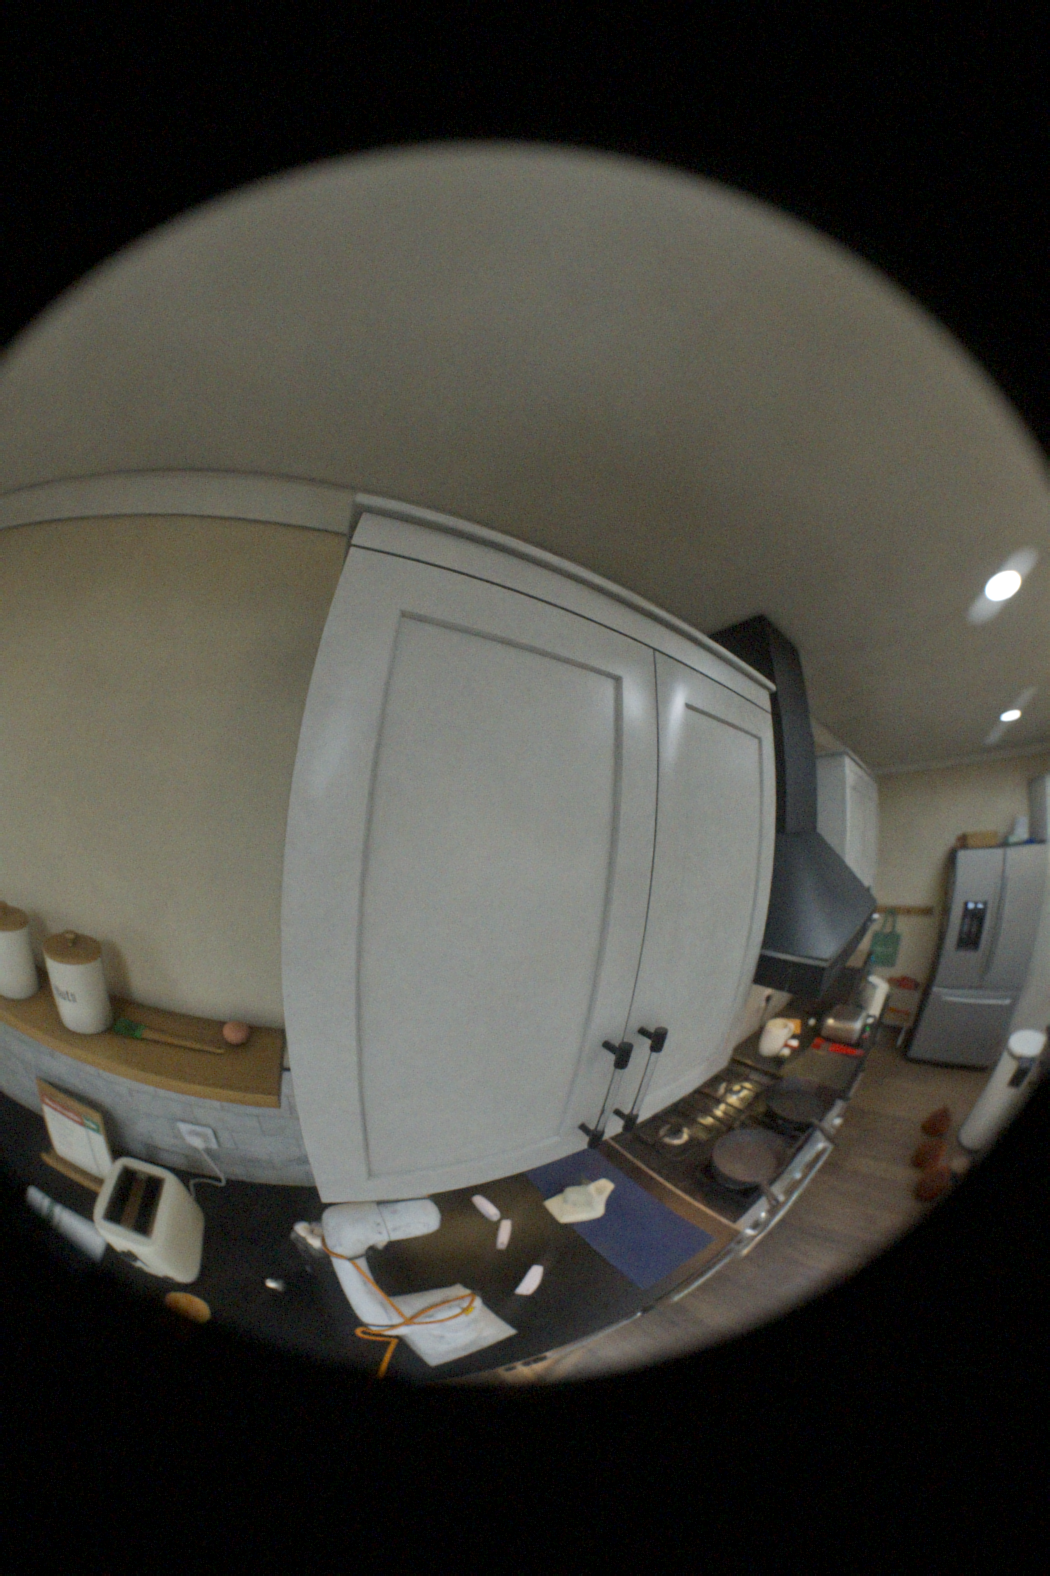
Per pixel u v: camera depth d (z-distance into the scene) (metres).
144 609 0.456
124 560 0.428
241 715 0.535
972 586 0.269
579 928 0.355
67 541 0.344
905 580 0.430
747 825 0.518
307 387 0.322
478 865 0.318
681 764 0.439
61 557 0.342
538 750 0.357
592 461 0.489
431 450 0.495
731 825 0.494
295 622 0.587
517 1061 0.307
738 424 0.314
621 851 0.379
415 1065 0.266
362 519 0.300
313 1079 0.220
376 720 0.289
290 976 0.233
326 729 0.272
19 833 0.295
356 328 0.226
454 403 0.390
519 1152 0.282
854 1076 0.517
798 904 0.535
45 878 0.318
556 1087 0.321
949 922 0.943
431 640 0.324
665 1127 0.664
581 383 0.328
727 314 0.125
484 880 0.319
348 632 0.286
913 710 1.026
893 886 1.823
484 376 0.334
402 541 0.315
